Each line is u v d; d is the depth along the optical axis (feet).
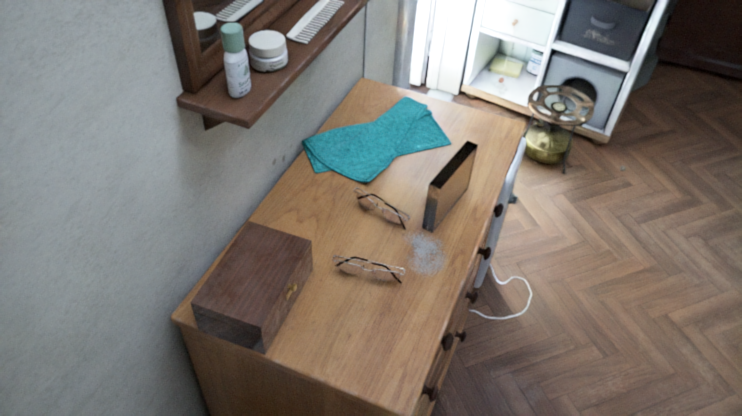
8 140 2.152
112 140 2.661
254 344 3.277
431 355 3.365
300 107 4.448
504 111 10.029
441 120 4.876
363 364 3.306
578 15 8.386
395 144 4.602
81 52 2.338
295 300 3.575
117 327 3.150
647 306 7.306
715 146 9.560
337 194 4.226
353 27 4.933
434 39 9.688
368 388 3.207
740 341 7.014
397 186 4.310
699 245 8.049
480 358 6.704
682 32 10.628
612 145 9.464
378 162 4.454
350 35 4.927
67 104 2.355
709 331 7.092
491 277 7.512
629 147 9.445
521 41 8.961
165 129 2.996
